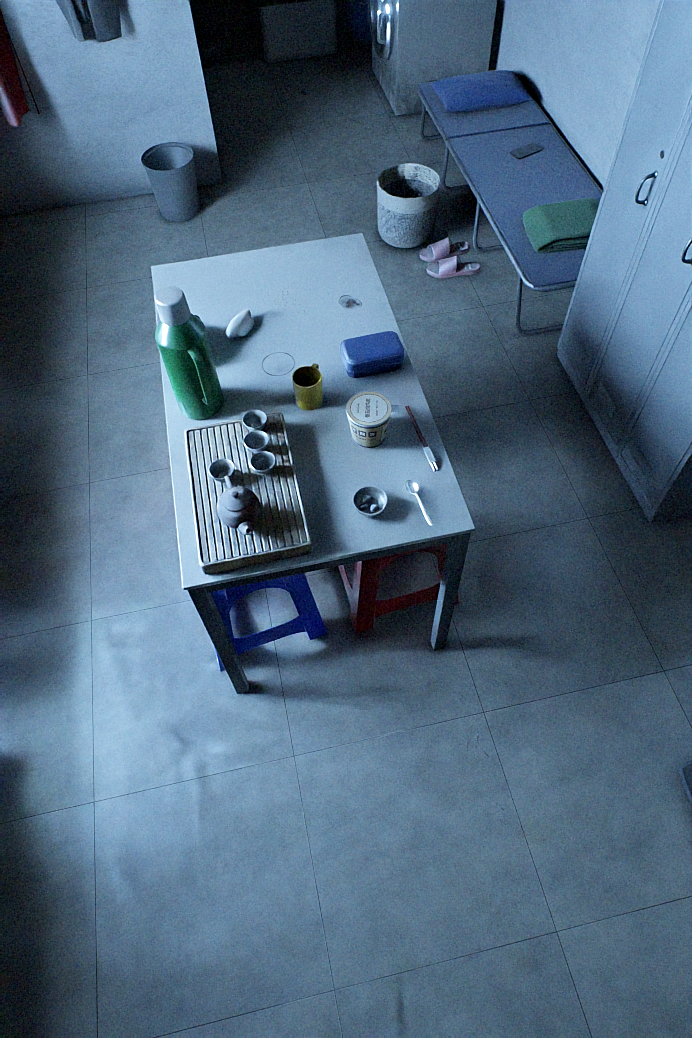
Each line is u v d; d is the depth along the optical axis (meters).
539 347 3.022
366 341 1.919
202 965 1.806
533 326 3.096
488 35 3.851
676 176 1.977
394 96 4.048
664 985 1.753
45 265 3.444
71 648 2.309
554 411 2.817
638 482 2.513
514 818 1.979
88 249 3.505
